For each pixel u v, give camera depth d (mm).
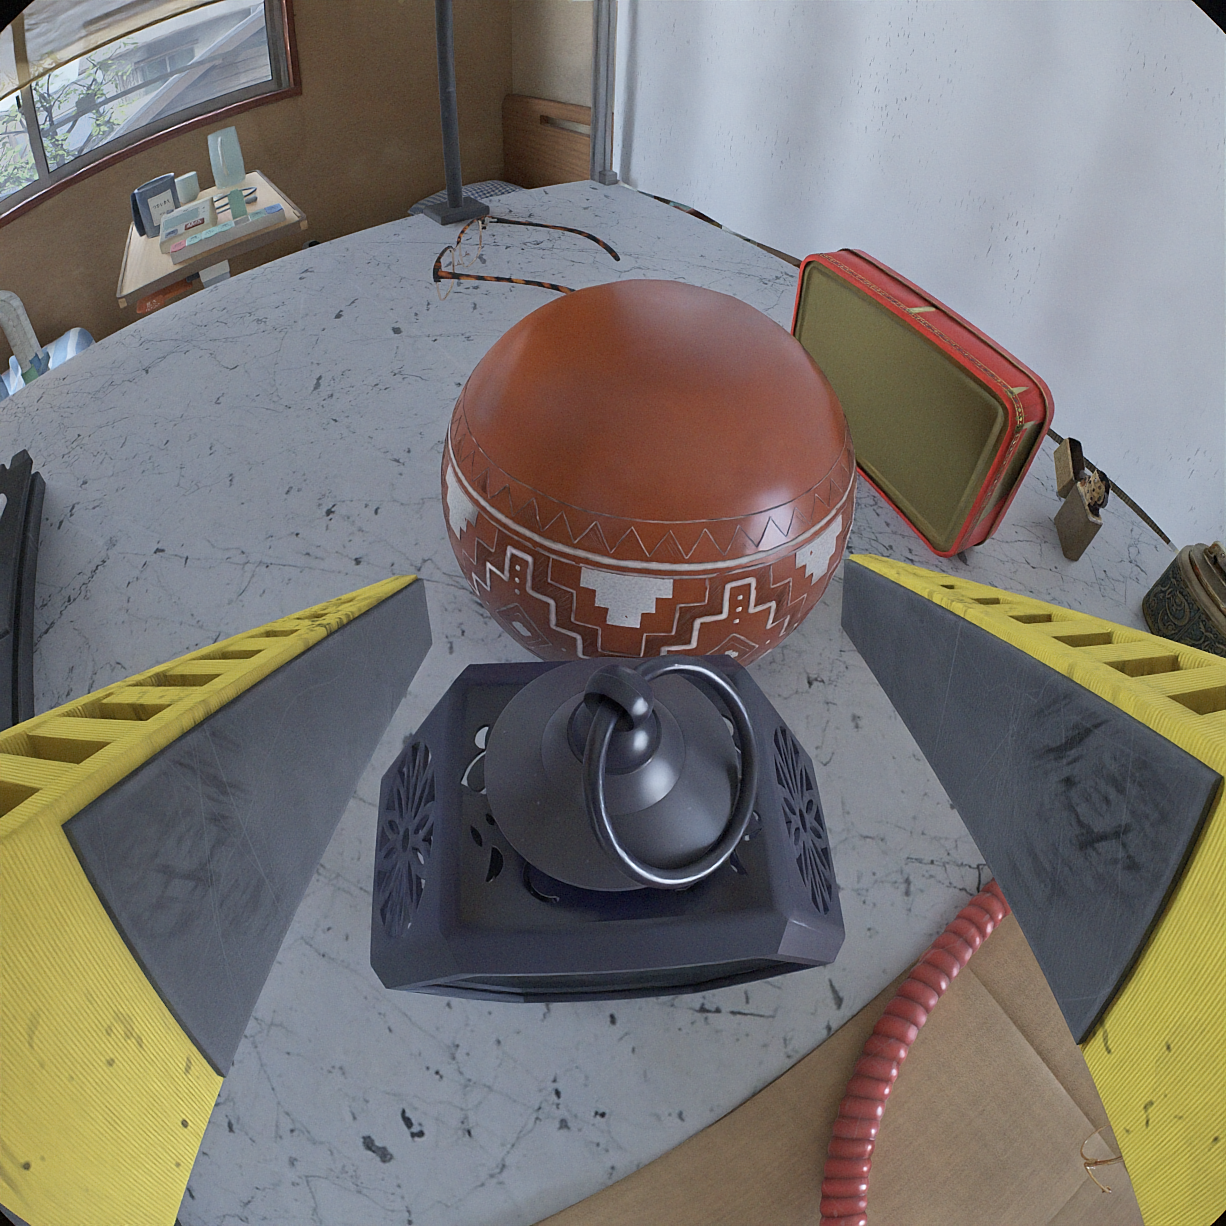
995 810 51
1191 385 305
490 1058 193
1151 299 302
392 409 404
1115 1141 147
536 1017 204
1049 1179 144
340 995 202
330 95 1457
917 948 218
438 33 453
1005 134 322
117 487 364
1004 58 276
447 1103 181
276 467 371
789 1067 192
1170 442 341
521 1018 203
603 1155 173
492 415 204
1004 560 343
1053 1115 163
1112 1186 132
